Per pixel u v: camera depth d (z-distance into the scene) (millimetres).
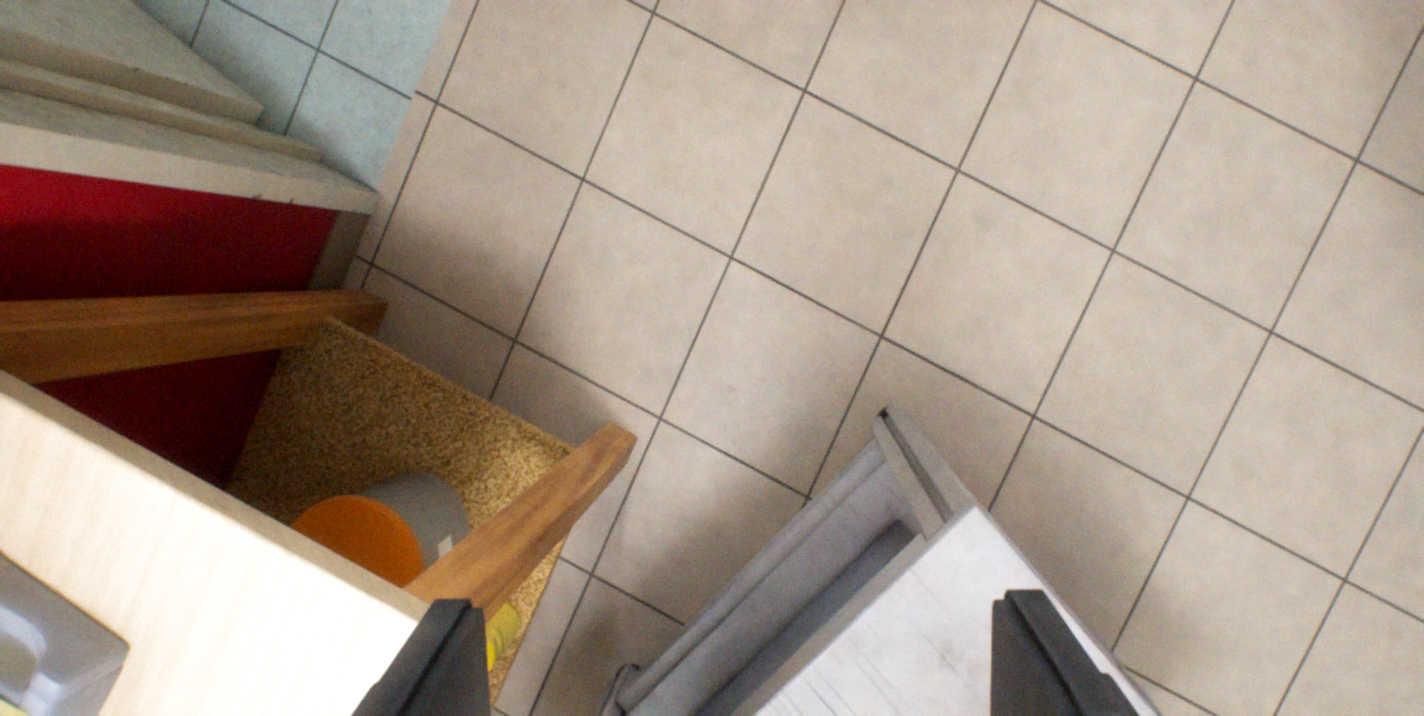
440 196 1318
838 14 1263
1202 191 1244
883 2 1258
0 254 752
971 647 707
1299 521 1263
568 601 1342
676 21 1279
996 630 161
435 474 1158
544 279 1315
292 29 1318
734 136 1283
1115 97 1245
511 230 1314
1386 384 1243
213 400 1153
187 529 549
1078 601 1290
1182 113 1240
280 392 1165
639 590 1333
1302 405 1253
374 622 544
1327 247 1238
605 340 1314
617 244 1304
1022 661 146
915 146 1267
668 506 1323
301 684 550
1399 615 1261
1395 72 1218
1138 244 1255
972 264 1272
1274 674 1278
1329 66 1223
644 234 1301
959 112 1260
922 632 709
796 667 732
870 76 1265
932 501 806
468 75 1304
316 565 547
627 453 1263
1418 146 1222
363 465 1163
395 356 1152
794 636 1113
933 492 835
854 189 1276
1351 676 1271
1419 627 1260
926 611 708
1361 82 1222
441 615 158
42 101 820
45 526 555
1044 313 1269
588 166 1300
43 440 552
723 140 1285
